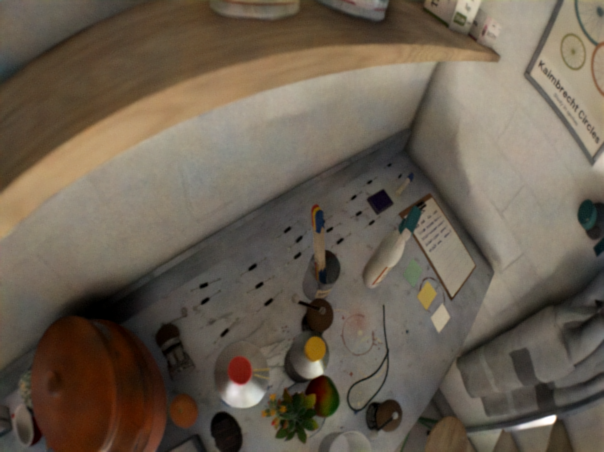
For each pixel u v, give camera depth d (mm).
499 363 736
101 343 285
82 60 121
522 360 612
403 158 957
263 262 647
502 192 661
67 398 213
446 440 830
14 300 242
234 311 573
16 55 111
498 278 755
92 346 277
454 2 317
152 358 413
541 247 558
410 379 540
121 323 496
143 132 112
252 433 444
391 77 605
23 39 110
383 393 518
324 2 212
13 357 280
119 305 453
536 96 446
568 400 408
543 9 313
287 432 379
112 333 348
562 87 352
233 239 600
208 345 522
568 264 462
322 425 471
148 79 110
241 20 162
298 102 467
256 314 578
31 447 251
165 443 393
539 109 451
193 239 530
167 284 532
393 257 540
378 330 598
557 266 505
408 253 729
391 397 514
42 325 324
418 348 583
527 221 594
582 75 277
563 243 473
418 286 677
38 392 205
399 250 534
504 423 789
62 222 270
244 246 657
